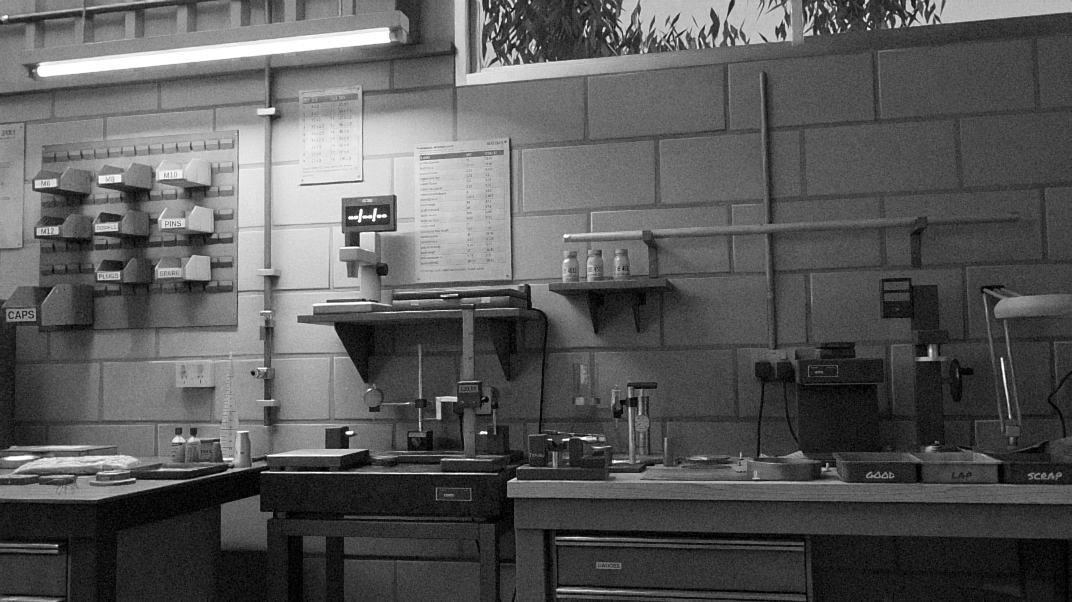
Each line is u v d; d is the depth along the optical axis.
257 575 2.949
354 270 2.732
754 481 2.065
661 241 2.739
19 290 3.003
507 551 2.779
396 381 2.890
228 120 3.074
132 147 3.130
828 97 2.661
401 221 2.921
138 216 3.047
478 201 2.863
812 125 2.668
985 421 2.518
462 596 2.800
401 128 2.940
